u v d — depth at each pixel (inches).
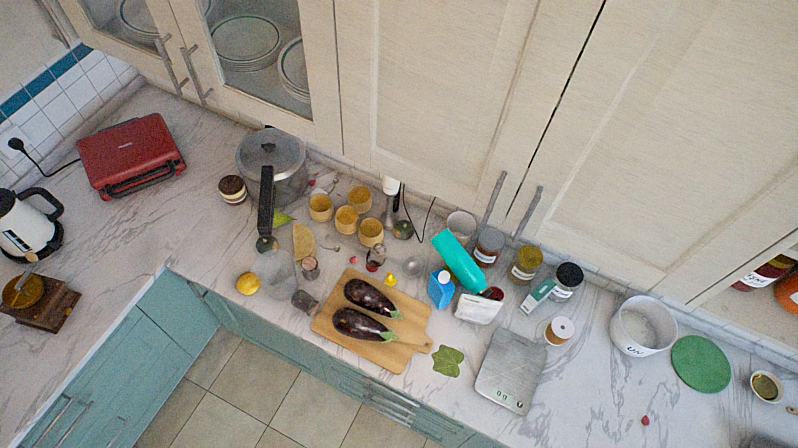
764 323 38.47
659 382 58.48
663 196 32.07
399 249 66.11
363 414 88.51
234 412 87.67
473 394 56.77
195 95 75.23
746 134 26.23
